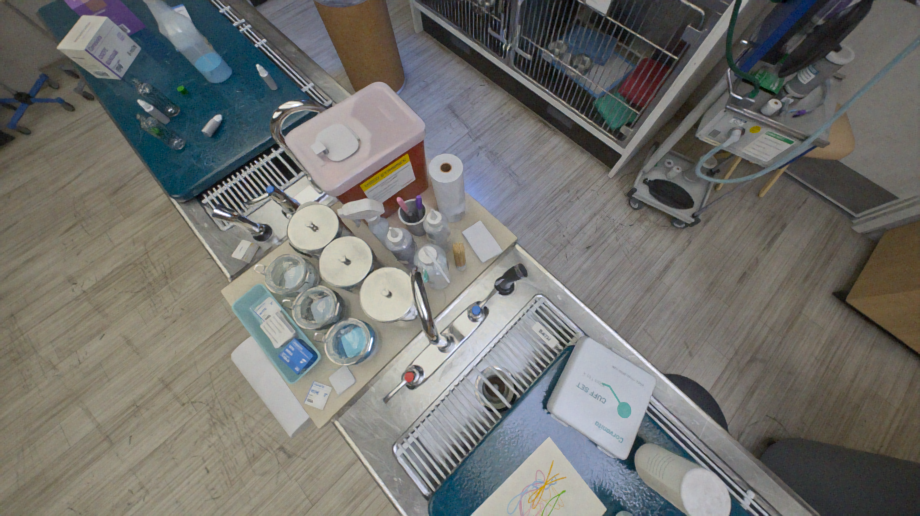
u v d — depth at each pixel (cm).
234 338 158.6
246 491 135.8
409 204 73.6
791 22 88.6
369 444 63.3
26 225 180.7
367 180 62.2
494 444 60.9
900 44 129.4
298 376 66.7
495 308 73.1
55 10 105.8
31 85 214.7
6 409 146.8
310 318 63.3
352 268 57.9
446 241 70.5
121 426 144.5
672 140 150.1
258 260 77.1
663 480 47.9
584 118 176.4
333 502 134.5
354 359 60.9
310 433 143.7
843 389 150.6
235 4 111.3
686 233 179.6
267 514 133.0
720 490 43.9
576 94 183.4
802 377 152.5
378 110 63.3
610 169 194.9
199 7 106.3
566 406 58.3
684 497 43.6
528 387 66.0
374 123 62.1
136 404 147.8
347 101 63.5
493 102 213.9
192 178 82.1
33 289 167.3
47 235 178.5
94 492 135.5
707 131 122.3
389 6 249.1
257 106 90.8
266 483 136.9
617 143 171.3
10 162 196.2
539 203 186.3
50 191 188.8
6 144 201.1
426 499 60.2
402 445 64.0
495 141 202.3
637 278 170.1
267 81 89.7
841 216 183.7
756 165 196.2
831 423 145.4
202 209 82.2
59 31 102.1
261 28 106.8
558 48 169.7
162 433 143.6
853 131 158.2
